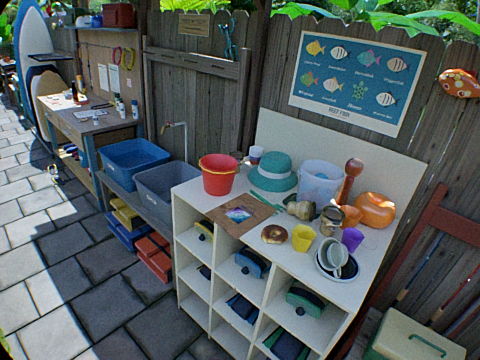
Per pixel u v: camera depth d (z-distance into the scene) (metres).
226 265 1.195
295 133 1.369
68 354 1.297
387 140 1.110
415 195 1.104
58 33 3.295
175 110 2.044
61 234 2.096
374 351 0.856
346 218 1.010
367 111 1.121
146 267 1.941
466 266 1.035
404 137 1.059
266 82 1.415
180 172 1.971
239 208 1.096
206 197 1.143
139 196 1.736
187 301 1.654
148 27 1.920
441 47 0.856
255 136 1.597
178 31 1.722
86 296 1.648
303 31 1.178
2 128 3.858
